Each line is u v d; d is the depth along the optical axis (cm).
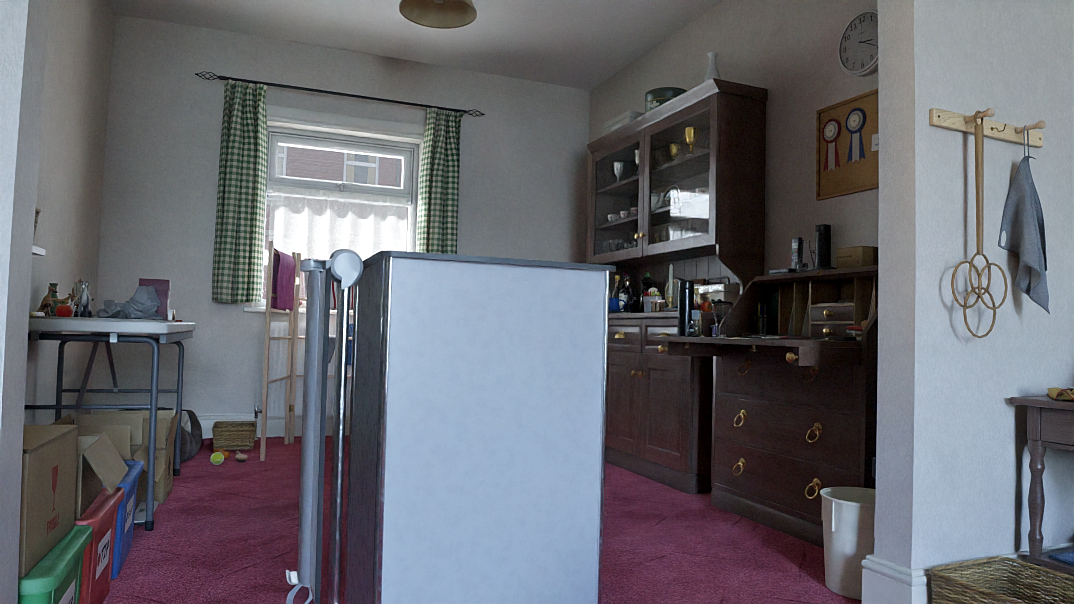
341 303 132.8
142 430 279.2
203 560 216.4
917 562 178.3
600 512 133.6
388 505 119.0
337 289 140.0
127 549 215.0
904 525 180.1
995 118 194.4
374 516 123.7
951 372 184.6
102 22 398.9
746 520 284.1
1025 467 195.3
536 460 129.4
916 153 181.9
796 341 225.4
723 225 341.4
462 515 123.8
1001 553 190.7
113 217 427.1
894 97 188.6
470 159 514.5
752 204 348.4
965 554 185.2
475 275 126.0
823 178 317.9
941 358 183.3
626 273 467.9
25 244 114.7
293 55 469.7
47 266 318.7
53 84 312.7
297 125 472.1
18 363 113.7
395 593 119.0
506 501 127.0
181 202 441.8
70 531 151.1
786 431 267.5
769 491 274.8
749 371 289.2
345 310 132.0
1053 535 199.5
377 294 129.8
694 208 378.6
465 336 125.0
